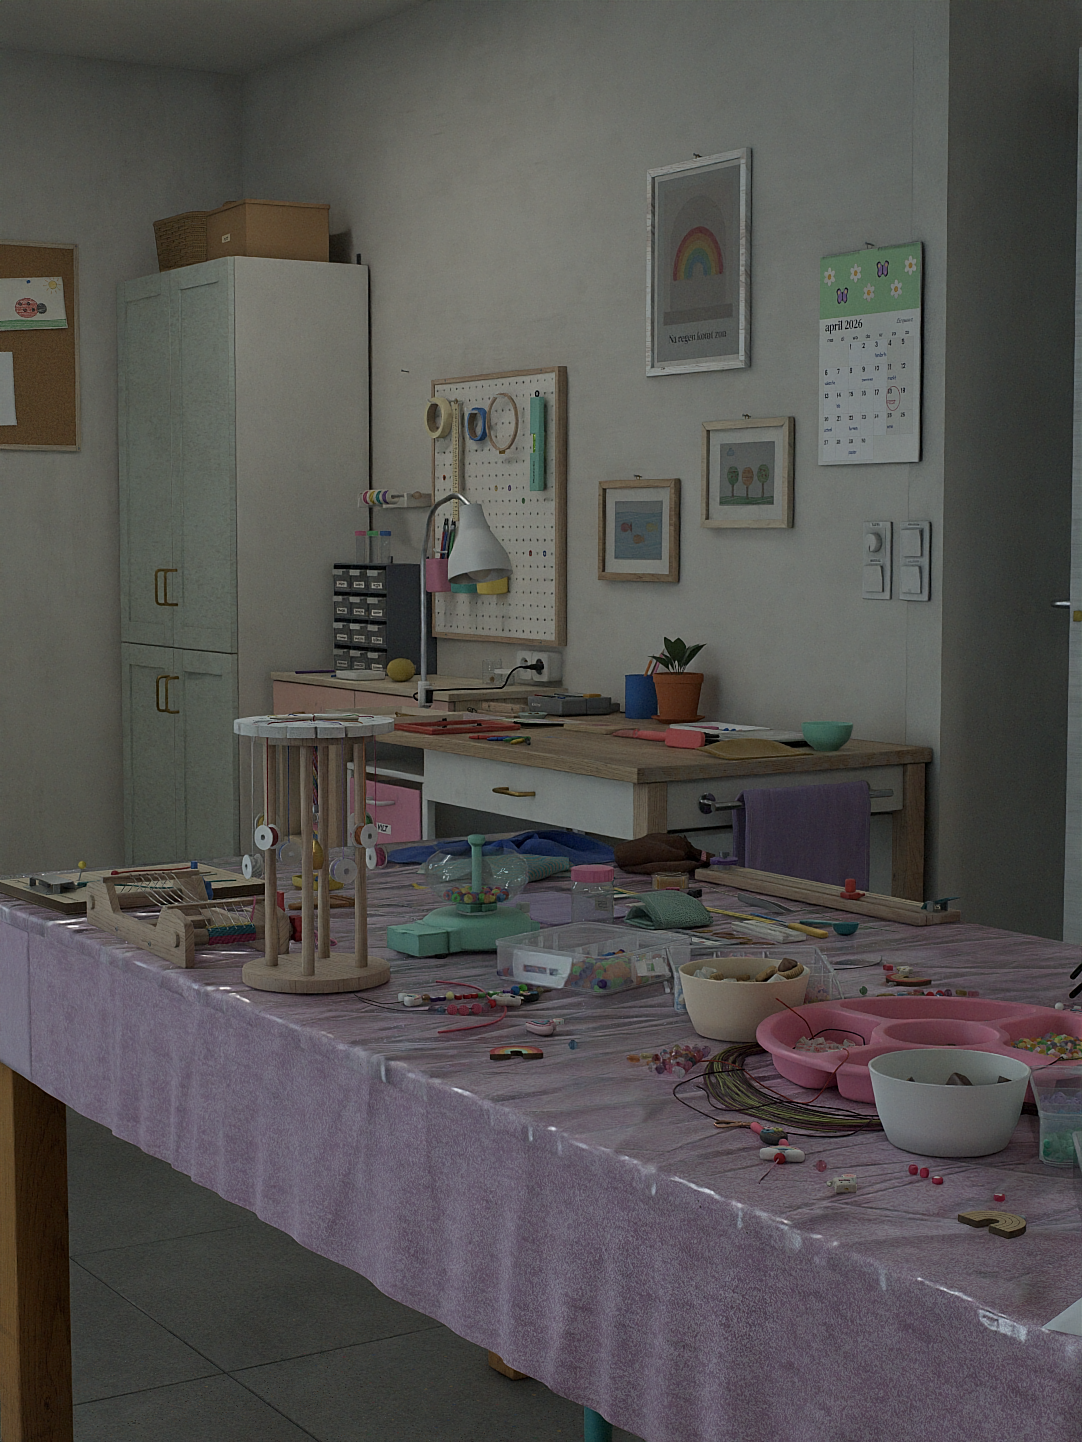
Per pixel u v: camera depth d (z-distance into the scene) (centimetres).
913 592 438.6
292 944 233.6
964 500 435.0
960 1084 154.2
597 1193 157.3
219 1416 300.8
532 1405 304.9
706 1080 175.4
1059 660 452.0
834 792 418.4
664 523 507.1
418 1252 178.0
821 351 458.3
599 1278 157.6
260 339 600.3
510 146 555.8
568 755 422.4
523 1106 167.9
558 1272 161.1
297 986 208.0
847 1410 134.7
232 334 596.1
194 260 635.9
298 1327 334.8
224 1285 353.5
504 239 560.0
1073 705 425.3
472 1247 171.3
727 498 486.8
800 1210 142.1
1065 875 428.5
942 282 429.6
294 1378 314.5
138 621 656.6
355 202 623.9
